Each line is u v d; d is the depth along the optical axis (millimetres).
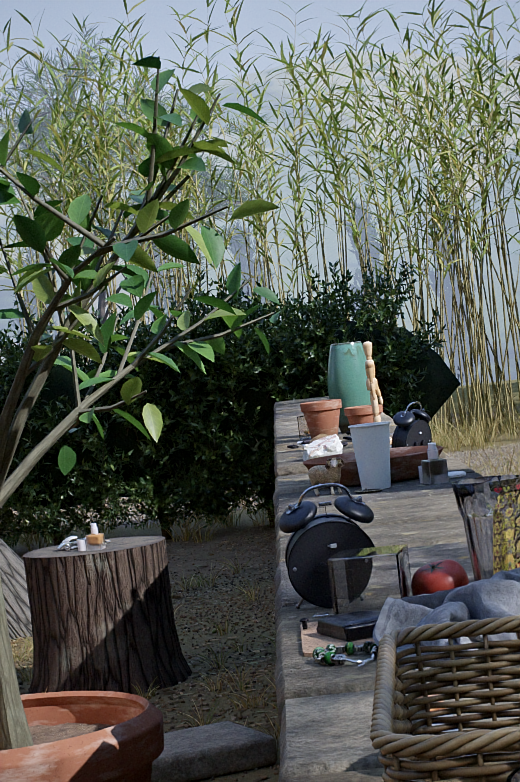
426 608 1969
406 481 4133
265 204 2897
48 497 10827
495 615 1869
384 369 10772
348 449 5521
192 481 10671
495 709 1262
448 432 16370
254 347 10764
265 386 10933
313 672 1897
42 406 10978
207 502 10879
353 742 1553
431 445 3990
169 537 11050
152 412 3295
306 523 2300
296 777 1451
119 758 3135
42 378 3204
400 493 3850
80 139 17166
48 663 6143
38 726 3539
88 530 10931
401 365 10956
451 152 17770
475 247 17299
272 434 10997
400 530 3143
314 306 10734
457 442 15946
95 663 6074
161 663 6147
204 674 6275
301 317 11237
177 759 4710
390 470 4113
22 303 3229
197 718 5416
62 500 10951
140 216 2976
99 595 6080
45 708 3558
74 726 3506
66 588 6092
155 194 3153
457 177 16418
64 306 3082
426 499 3652
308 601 2325
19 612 7636
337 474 3992
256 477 10808
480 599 1892
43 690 6145
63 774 3067
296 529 2301
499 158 16089
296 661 1973
